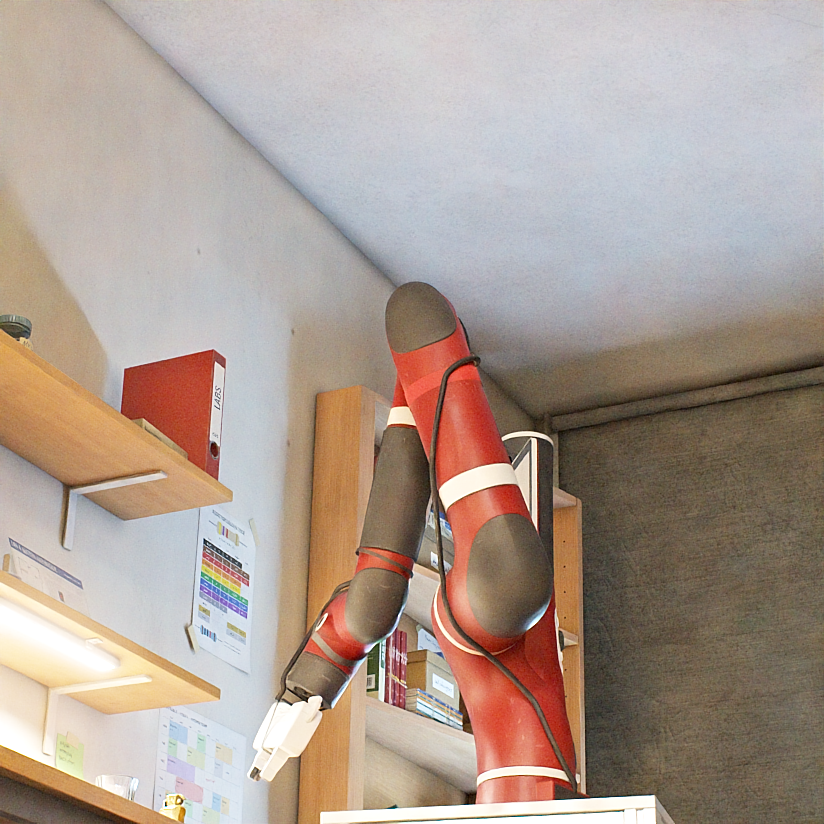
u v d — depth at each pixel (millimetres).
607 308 5004
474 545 2731
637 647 5163
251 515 4107
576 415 5466
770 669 4975
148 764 3627
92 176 3790
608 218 4618
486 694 2867
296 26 3992
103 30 3913
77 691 3393
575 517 4911
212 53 4082
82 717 3472
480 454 2762
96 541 3599
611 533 5323
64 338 3617
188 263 4052
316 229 4590
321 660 3023
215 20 3982
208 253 4131
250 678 3995
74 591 3357
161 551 3784
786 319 5031
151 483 3522
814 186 4472
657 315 5030
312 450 4392
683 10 3913
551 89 4164
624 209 4581
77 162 3752
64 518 3524
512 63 4085
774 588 5053
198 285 4073
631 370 5306
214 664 3884
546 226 4657
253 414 4185
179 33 4024
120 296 3806
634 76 4114
